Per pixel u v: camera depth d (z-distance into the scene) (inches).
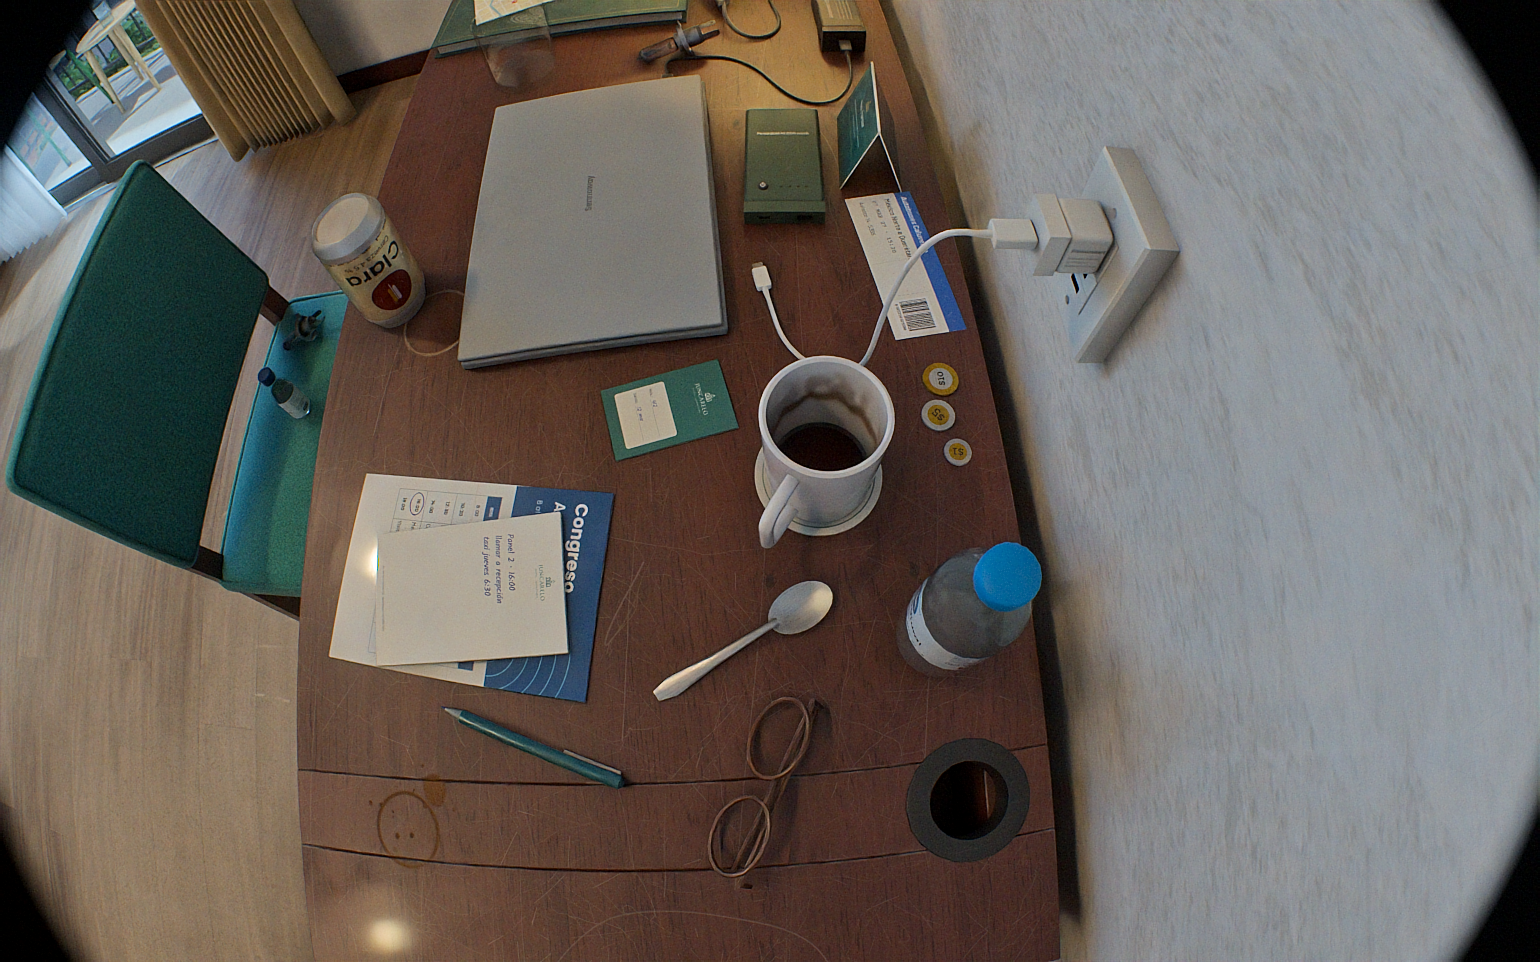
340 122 66.54
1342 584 8.50
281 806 44.26
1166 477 14.04
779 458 16.97
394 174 25.66
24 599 49.33
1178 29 10.31
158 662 47.74
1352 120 6.73
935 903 16.91
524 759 18.34
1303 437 9.36
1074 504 19.14
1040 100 17.47
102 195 70.04
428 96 27.36
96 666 47.32
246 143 66.68
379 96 69.63
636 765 18.31
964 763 21.29
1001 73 19.80
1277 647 10.20
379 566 19.84
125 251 23.48
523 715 18.75
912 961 16.37
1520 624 4.84
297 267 60.98
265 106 61.32
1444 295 5.85
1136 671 15.65
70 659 47.40
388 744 18.40
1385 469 7.46
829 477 16.80
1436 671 6.33
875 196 24.32
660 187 23.67
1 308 64.80
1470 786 5.32
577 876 17.28
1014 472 23.96
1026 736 18.35
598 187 23.77
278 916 41.13
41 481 19.58
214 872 41.88
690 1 29.00
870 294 22.95
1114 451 16.46
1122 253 13.40
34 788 42.41
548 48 28.06
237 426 55.14
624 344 22.18
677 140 24.47
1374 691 7.60
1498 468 5.26
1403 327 6.75
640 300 22.07
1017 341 22.46
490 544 20.04
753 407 21.65
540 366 22.27
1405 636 7.02
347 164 65.69
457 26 28.16
